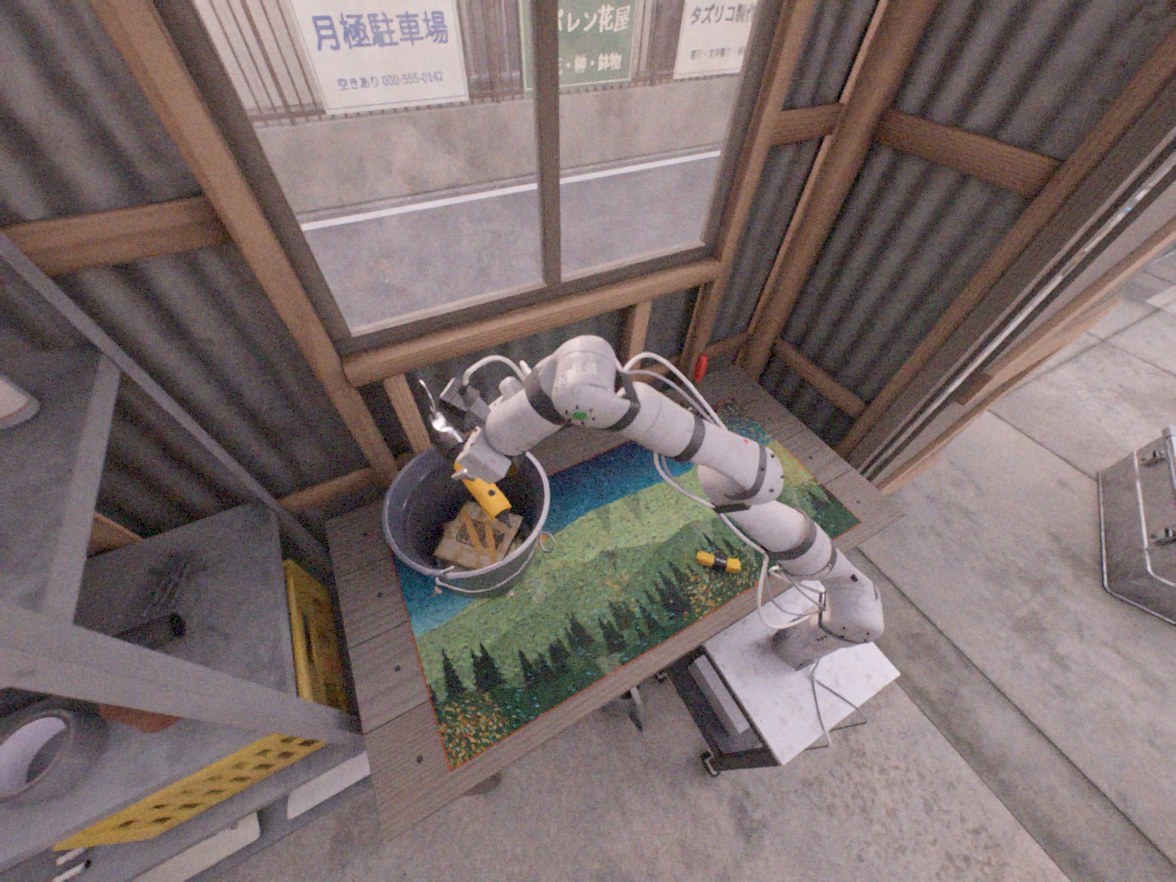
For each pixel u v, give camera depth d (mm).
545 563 974
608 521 1046
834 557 717
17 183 509
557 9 593
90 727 606
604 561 981
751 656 1026
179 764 607
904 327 1100
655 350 1310
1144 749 1451
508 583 889
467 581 799
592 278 949
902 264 1063
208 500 940
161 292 637
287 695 656
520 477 928
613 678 832
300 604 948
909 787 1371
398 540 773
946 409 1130
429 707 794
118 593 753
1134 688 1568
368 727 772
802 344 1389
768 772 1385
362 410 872
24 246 525
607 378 476
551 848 1260
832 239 1181
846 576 784
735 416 1279
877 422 1168
